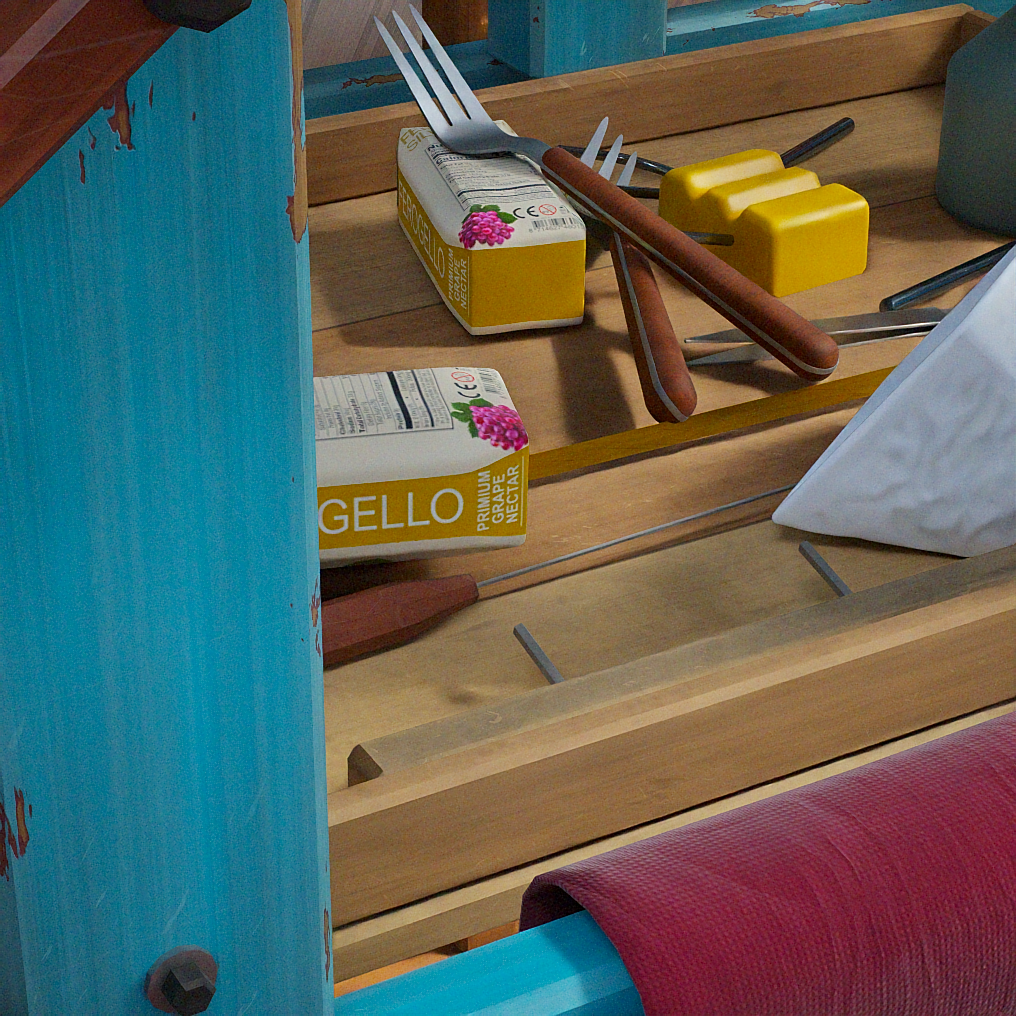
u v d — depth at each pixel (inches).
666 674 22.25
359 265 32.23
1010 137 32.58
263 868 15.93
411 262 32.33
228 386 14.19
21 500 13.83
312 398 14.69
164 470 14.22
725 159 32.82
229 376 14.17
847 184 34.95
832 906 18.70
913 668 22.23
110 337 13.66
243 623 14.99
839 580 24.08
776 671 21.45
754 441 27.88
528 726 21.50
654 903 18.43
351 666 23.63
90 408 13.80
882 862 19.05
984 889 19.22
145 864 15.42
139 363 13.83
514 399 28.77
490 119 32.05
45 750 14.66
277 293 14.08
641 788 21.12
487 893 20.71
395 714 22.91
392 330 30.44
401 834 19.94
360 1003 17.82
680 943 18.19
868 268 32.29
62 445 13.81
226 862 15.75
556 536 25.91
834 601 23.41
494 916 20.84
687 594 24.88
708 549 25.69
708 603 24.73
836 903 18.72
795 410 28.12
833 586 24.10
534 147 30.99
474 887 20.68
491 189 30.37
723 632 24.24
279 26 13.35
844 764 22.36
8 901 15.06
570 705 21.79
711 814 21.71
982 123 32.79
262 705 15.34
